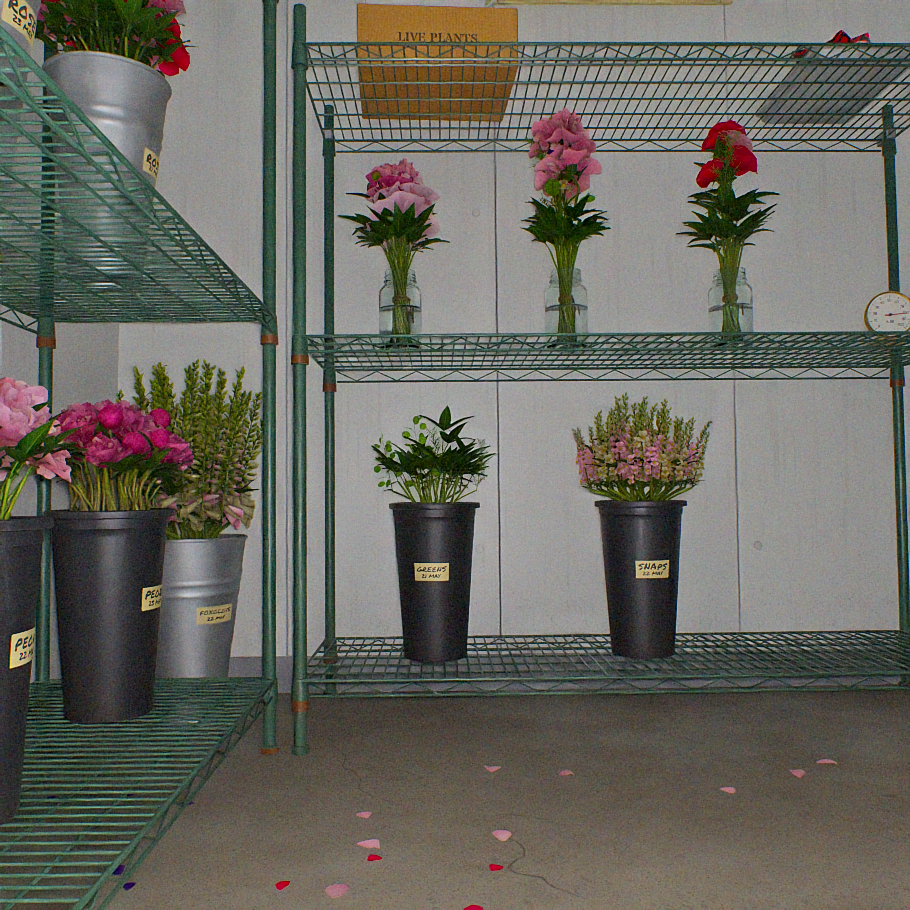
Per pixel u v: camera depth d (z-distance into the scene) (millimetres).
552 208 1741
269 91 1614
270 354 1593
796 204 2104
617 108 2108
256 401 1863
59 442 933
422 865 1089
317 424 2063
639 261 2092
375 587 2048
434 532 1701
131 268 1254
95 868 1086
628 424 1801
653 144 2105
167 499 1704
